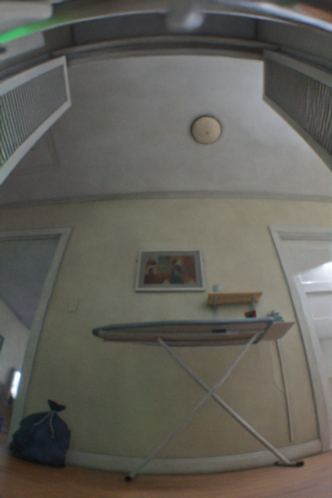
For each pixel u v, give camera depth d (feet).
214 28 5.193
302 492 1.375
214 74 6.272
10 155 3.164
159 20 5.095
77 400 5.062
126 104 7.079
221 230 8.333
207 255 7.665
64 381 5.353
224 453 4.182
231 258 7.547
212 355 5.680
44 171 8.828
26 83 3.146
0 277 13.988
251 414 4.684
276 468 3.272
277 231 8.119
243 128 7.527
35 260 12.684
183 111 7.231
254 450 4.142
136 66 6.167
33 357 5.680
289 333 5.857
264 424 4.494
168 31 5.346
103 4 1.275
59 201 9.798
